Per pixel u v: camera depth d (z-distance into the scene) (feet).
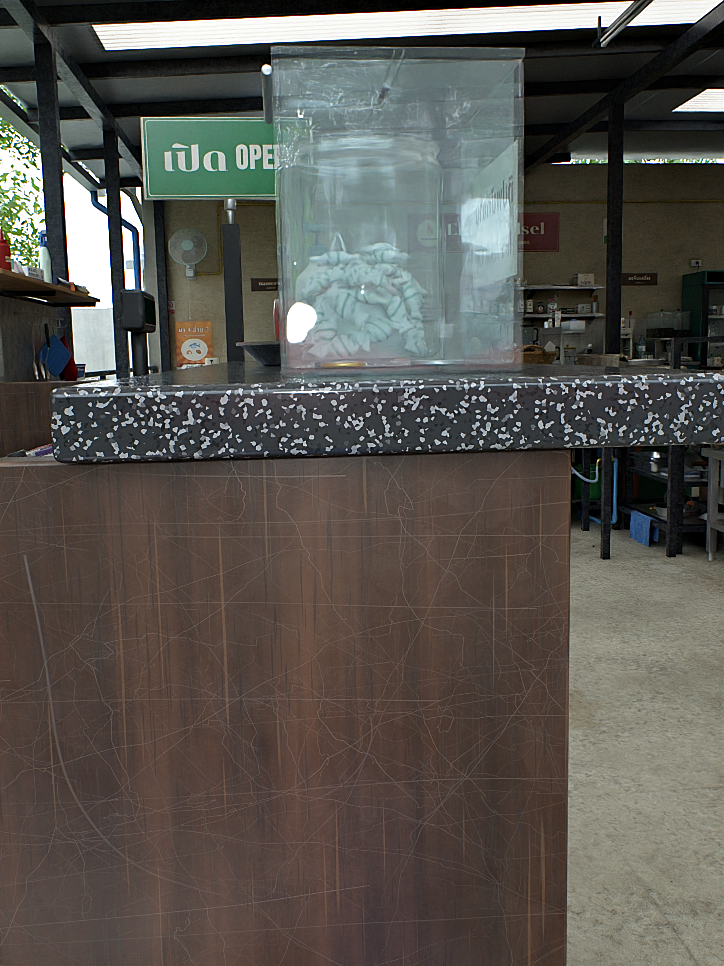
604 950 5.432
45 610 1.188
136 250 34.302
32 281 12.791
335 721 1.242
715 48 22.135
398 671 1.241
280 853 1.259
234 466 1.186
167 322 34.700
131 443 1.122
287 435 1.138
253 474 1.189
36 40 17.228
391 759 1.256
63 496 1.171
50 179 17.755
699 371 1.237
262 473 1.190
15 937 1.241
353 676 1.236
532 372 1.368
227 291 5.657
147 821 1.237
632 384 1.168
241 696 1.226
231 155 5.587
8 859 1.226
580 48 21.794
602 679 9.870
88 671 1.203
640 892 6.002
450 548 1.225
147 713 1.217
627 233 36.246
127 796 1.230
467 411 1.154
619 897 5.952
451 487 1.215
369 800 1.261
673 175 36.114
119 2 17.530
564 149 34.637
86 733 1.214
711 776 7.597
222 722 1.228
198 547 1.195
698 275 35.060
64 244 17.990
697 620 11.919
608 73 24.821
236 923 1.267
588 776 7.642
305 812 1.255
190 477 1.183
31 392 5.223
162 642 1.207
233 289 5.659
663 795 7.292
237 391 1.126
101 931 1.251
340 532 1.209
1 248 12.359
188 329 35.208
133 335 4.202
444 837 1.278
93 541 1.182
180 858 1.247
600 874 6.217
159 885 1.250
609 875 6.203
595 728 8.603
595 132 30.511
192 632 1.209
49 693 1.202
